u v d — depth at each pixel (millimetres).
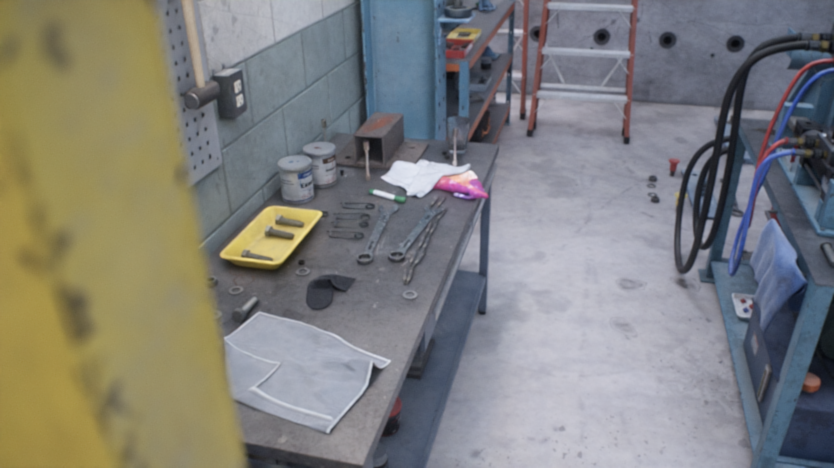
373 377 1389
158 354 261
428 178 2195
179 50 1576
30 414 239
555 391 2434
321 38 2432
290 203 2112
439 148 2512
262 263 1740
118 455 244
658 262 3210
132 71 228
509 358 2604
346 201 2125
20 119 184
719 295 2776
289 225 1969
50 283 203
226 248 1792
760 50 2410
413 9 2695
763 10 4864
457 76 4218
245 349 1474
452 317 2507
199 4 1664
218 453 316
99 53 211
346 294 1662
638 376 2495
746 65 2338
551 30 5322
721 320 2790
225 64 1817
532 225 3563
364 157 2398
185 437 286
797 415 1920
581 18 5222
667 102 5356
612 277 3101
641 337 2702
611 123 4952
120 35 220
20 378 230
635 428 2262
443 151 2463
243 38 1894
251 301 1605
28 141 188
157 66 241
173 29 1544
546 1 4462
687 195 3617
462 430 2273
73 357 217
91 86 210
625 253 3290
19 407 239
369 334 1517
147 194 244
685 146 4530
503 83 5623
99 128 216
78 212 210
